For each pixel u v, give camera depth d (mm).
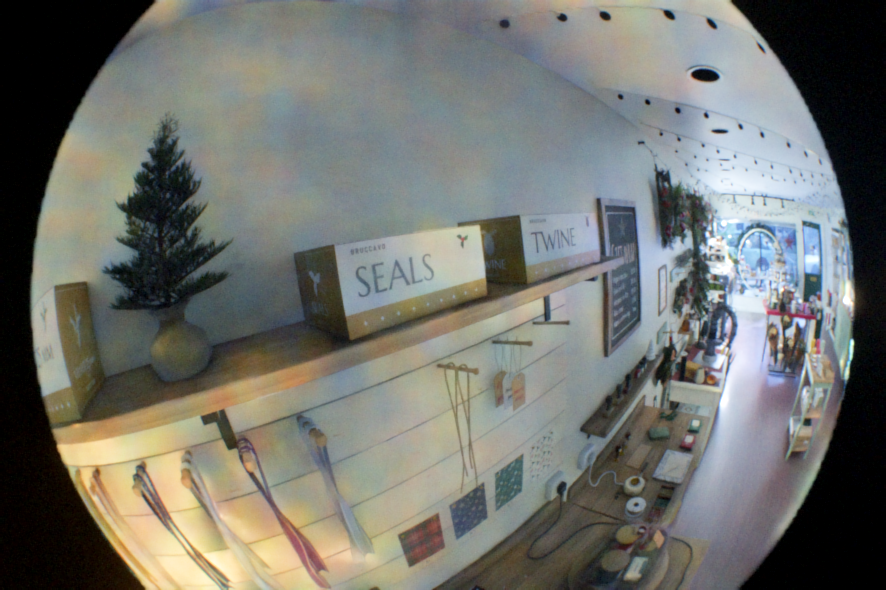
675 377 2061
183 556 274
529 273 540
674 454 1159
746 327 3990
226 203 394
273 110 415
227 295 408
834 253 1559
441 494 667
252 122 397
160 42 205
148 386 237
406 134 578
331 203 503
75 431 97
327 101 472
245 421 410
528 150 810
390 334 359
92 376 190
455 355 662
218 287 398
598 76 892
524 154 800
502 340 707
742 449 1663
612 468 1251
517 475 846
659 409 1583
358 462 536
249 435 412
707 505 1357
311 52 432
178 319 272
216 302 398
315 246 493
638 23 469
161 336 253
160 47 213
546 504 1018
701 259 2506
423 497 635
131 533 170
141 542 184
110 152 223
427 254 413
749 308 4593
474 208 698
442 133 631
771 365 2562
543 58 801
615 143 1227
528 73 812
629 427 1518
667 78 764
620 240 1205
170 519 258
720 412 2340
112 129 209
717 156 1805
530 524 950
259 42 362
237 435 400
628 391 1248
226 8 280
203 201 369
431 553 663
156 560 189
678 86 800
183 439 338
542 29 618
